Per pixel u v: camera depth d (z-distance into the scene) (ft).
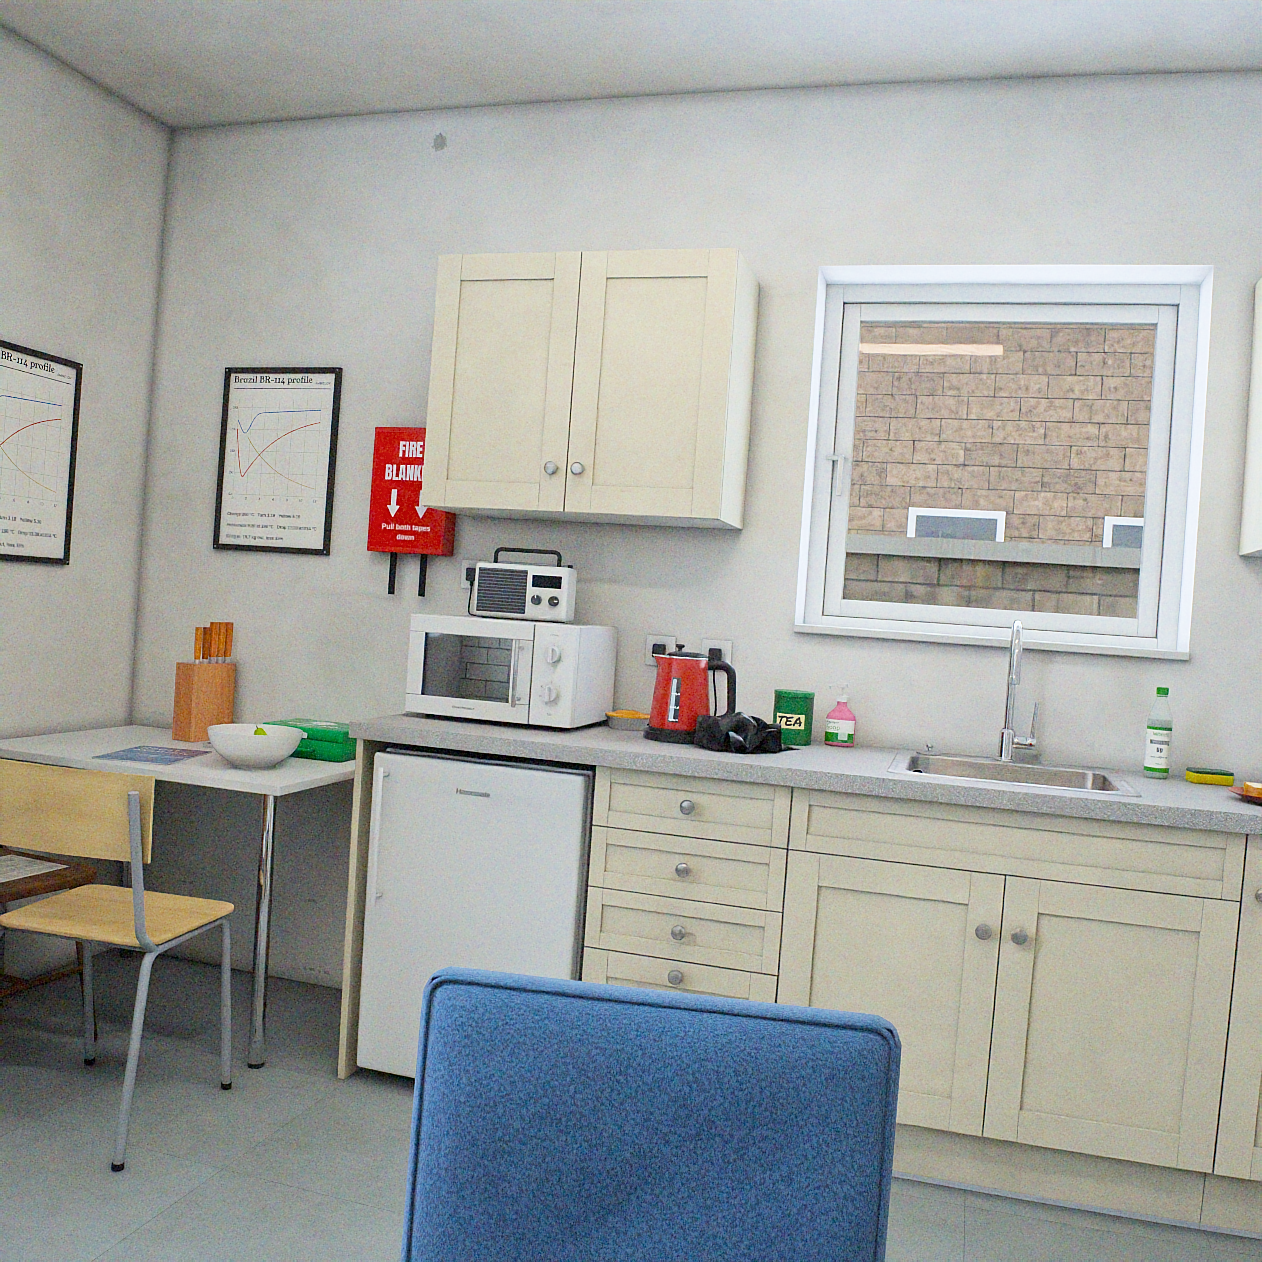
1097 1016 7.815
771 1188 3.198
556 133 10.953
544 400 9.871
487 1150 3.296
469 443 10.064
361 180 11.538
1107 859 7.804
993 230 9.829
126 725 12.241
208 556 12.023
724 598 10.483
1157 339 10.026
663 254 9.553
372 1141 8.368
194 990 11.184
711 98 10.528
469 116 11.208
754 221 10.414
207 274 12.047
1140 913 7.718
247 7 9.426
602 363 9.726
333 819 11.597
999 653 9.811
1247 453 9.178
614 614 10.774
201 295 12.066
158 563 12.201
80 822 7.738
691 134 10.581
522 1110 3.294
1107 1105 7.791
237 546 11.863
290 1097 8.990
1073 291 10.168
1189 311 9.896
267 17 9.585
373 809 9.312
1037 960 7.929
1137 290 10.017
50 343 10.816
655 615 10.663
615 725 10.050
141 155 11.772
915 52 9.472
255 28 9.792
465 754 9.462
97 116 11.126
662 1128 3.251
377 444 11.206
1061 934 7.885
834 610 10.817
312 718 11.667
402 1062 9.239
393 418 11.422
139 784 7.695
